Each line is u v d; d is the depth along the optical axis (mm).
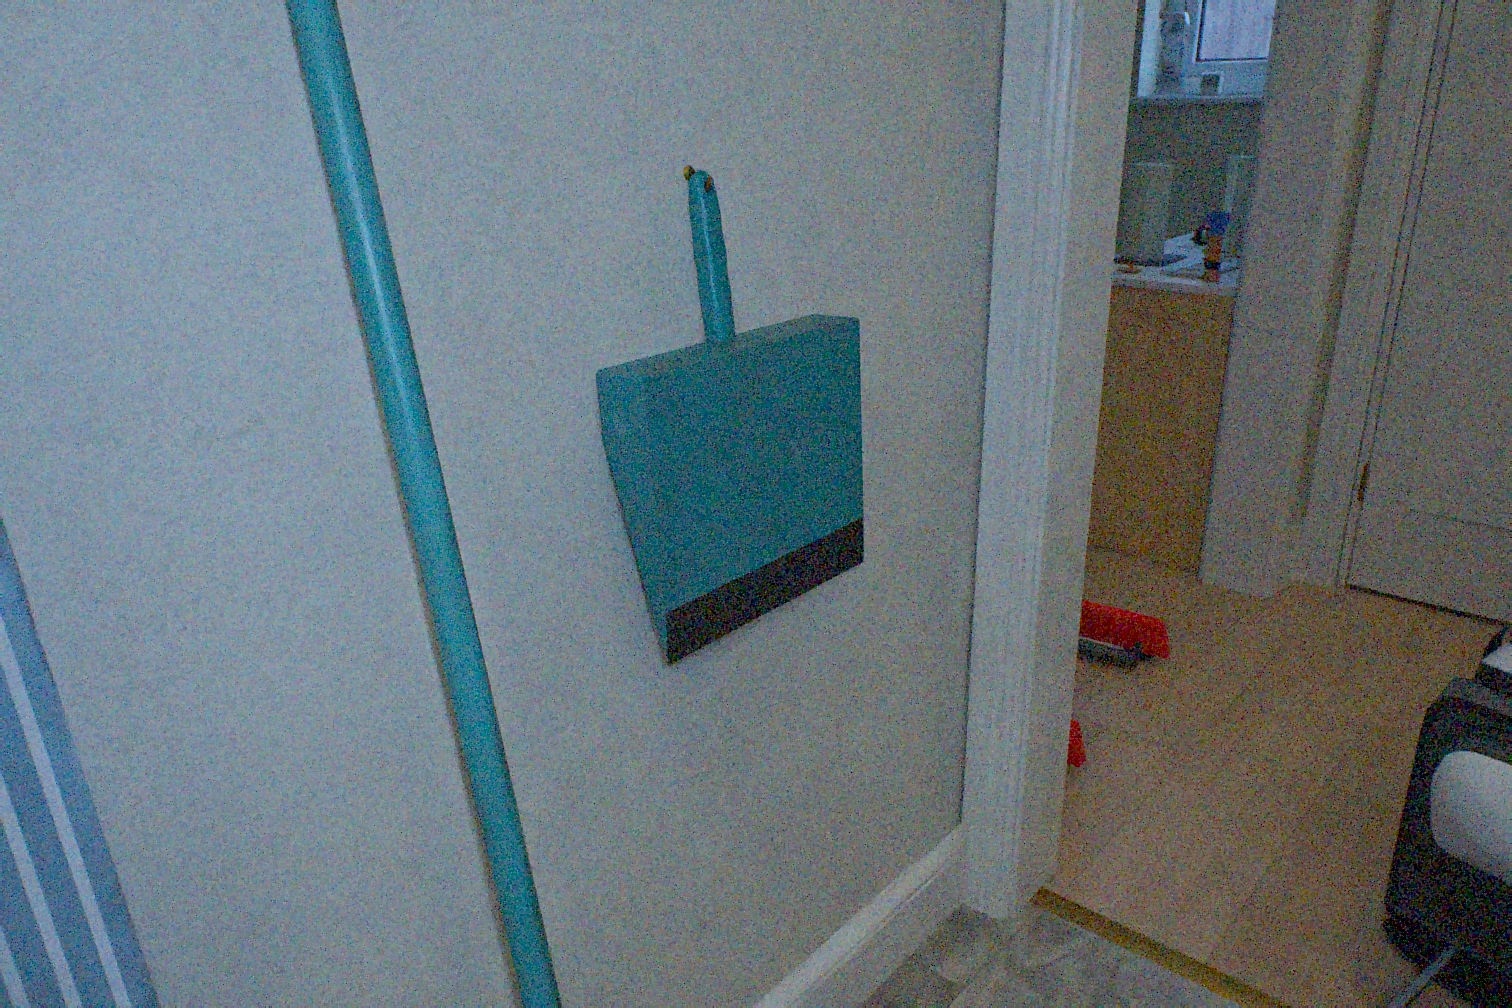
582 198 756
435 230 678
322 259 628
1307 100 1977
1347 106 1951
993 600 1293
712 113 828
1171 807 1649
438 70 655
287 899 706
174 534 601
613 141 765
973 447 1242
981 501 1264
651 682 922
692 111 813
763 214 896
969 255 1145
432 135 662
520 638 803
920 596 1229
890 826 1298
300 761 691
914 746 1298
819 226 952
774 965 1173
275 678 665
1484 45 1909
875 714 1213
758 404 834
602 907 940
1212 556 2339
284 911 706
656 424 758
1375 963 1352
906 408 1120
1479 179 1965
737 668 1007
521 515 778
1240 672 2013
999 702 1334
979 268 1165
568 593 829
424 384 696
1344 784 1691
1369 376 2175
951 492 1228
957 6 1030
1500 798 1182
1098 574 2423
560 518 806
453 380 711
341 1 603
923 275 1089
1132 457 2444
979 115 1100
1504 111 1916
